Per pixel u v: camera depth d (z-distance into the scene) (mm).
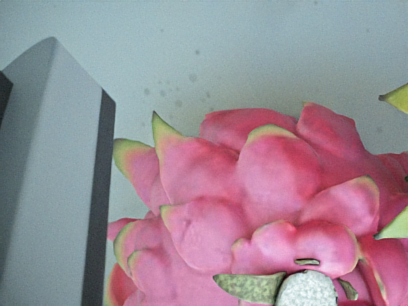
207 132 299
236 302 264
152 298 278
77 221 56
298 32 344
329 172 274
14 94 69
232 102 354
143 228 292
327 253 253
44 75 67
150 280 278
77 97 68
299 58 345
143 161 313
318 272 256
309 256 254
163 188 293
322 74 344
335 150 282
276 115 294
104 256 56
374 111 342
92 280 53
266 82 349
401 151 342
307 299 254
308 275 255
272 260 256
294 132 290
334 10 339
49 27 366
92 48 363
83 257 53
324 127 288
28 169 54
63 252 52
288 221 256
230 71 352
